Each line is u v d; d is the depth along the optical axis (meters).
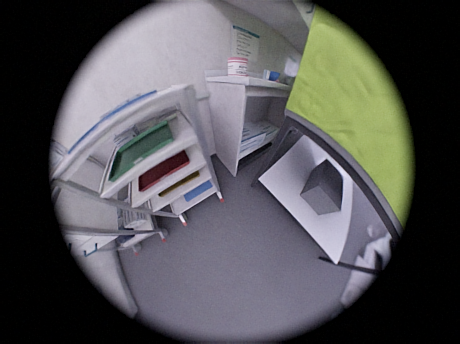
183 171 0.341
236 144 0.565
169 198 0.398
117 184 0.138
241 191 0.863
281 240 0.580
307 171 0.748
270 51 0.389
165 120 0.303
